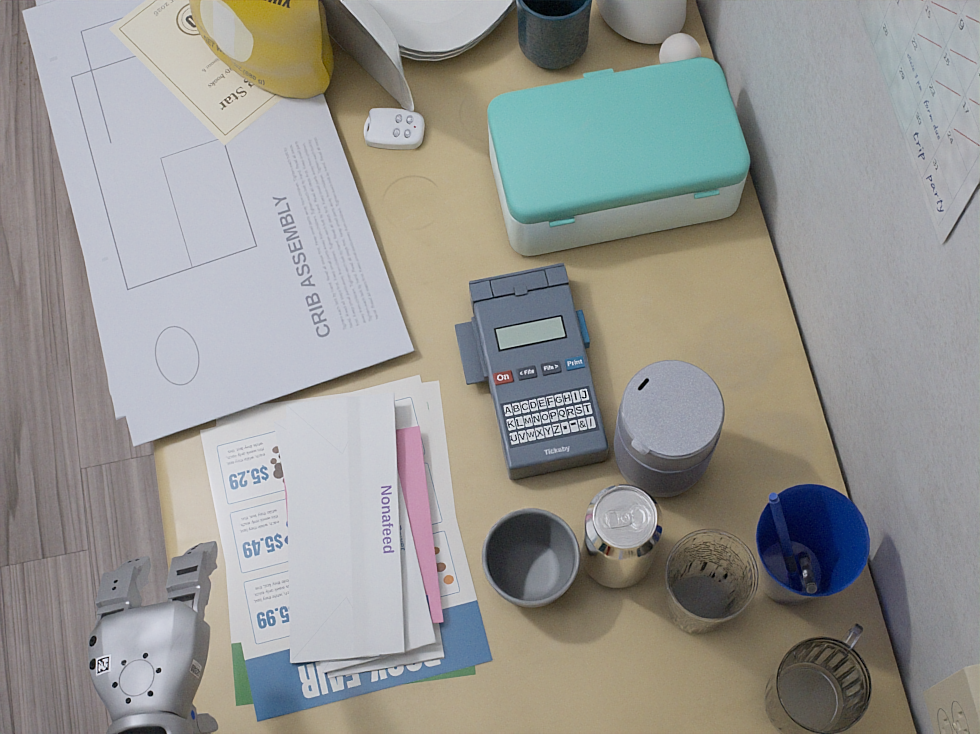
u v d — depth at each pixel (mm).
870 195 1100
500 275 1352
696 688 1242
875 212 1097
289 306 1370
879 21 992
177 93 1459
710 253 1397
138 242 1398
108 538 2249
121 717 972
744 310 1373
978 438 973
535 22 1392
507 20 1504
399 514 1290
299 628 1260
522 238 1361
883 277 1108
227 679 1254
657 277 1389
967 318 952
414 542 1283
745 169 1328
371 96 1473
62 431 2318
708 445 1182
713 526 1295
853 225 1157
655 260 1395
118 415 1337
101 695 985
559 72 1478
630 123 1345
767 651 1252
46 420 2325
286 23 1322
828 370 1312
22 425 2323
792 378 1346
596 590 1276
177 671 981
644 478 1243
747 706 1234
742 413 1335
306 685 1250
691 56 1421
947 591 1096
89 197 1419
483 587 1280
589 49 1488
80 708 2150
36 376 2355
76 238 2449
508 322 1333
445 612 1271
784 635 1257
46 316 2395
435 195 1428
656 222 1382
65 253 2439
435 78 1479
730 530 1294
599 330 1369
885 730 1223
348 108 1468
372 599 1257
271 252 1391
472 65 1484
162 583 2220
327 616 1259
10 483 2286
